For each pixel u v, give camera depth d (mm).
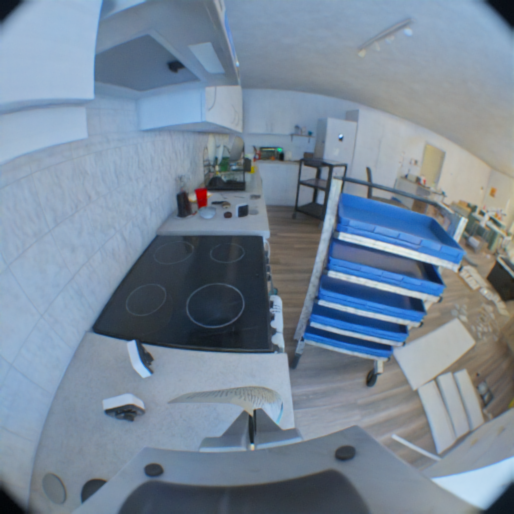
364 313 833
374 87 1861
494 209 2029
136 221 744
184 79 450
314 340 1100
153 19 119
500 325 1107
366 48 926
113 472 153
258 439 55
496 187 3103
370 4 363
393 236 619
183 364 393
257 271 713
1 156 55
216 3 113
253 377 378
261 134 3540
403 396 915
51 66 56
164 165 963
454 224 604
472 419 499
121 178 602
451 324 1331
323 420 892
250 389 171
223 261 760
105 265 548
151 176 836
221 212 1143
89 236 465
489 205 3579
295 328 1512
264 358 419
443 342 1188
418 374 1012
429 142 3236
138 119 624
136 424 257
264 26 878
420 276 757
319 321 997
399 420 777
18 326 196
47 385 230
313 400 1013
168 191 1059
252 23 836
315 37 967
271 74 2139
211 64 343
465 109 1082
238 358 417
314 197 3581
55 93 79
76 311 398
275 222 3194
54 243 328
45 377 233
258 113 3050
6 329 162
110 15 74
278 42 1152
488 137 1331
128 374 348
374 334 896
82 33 62
